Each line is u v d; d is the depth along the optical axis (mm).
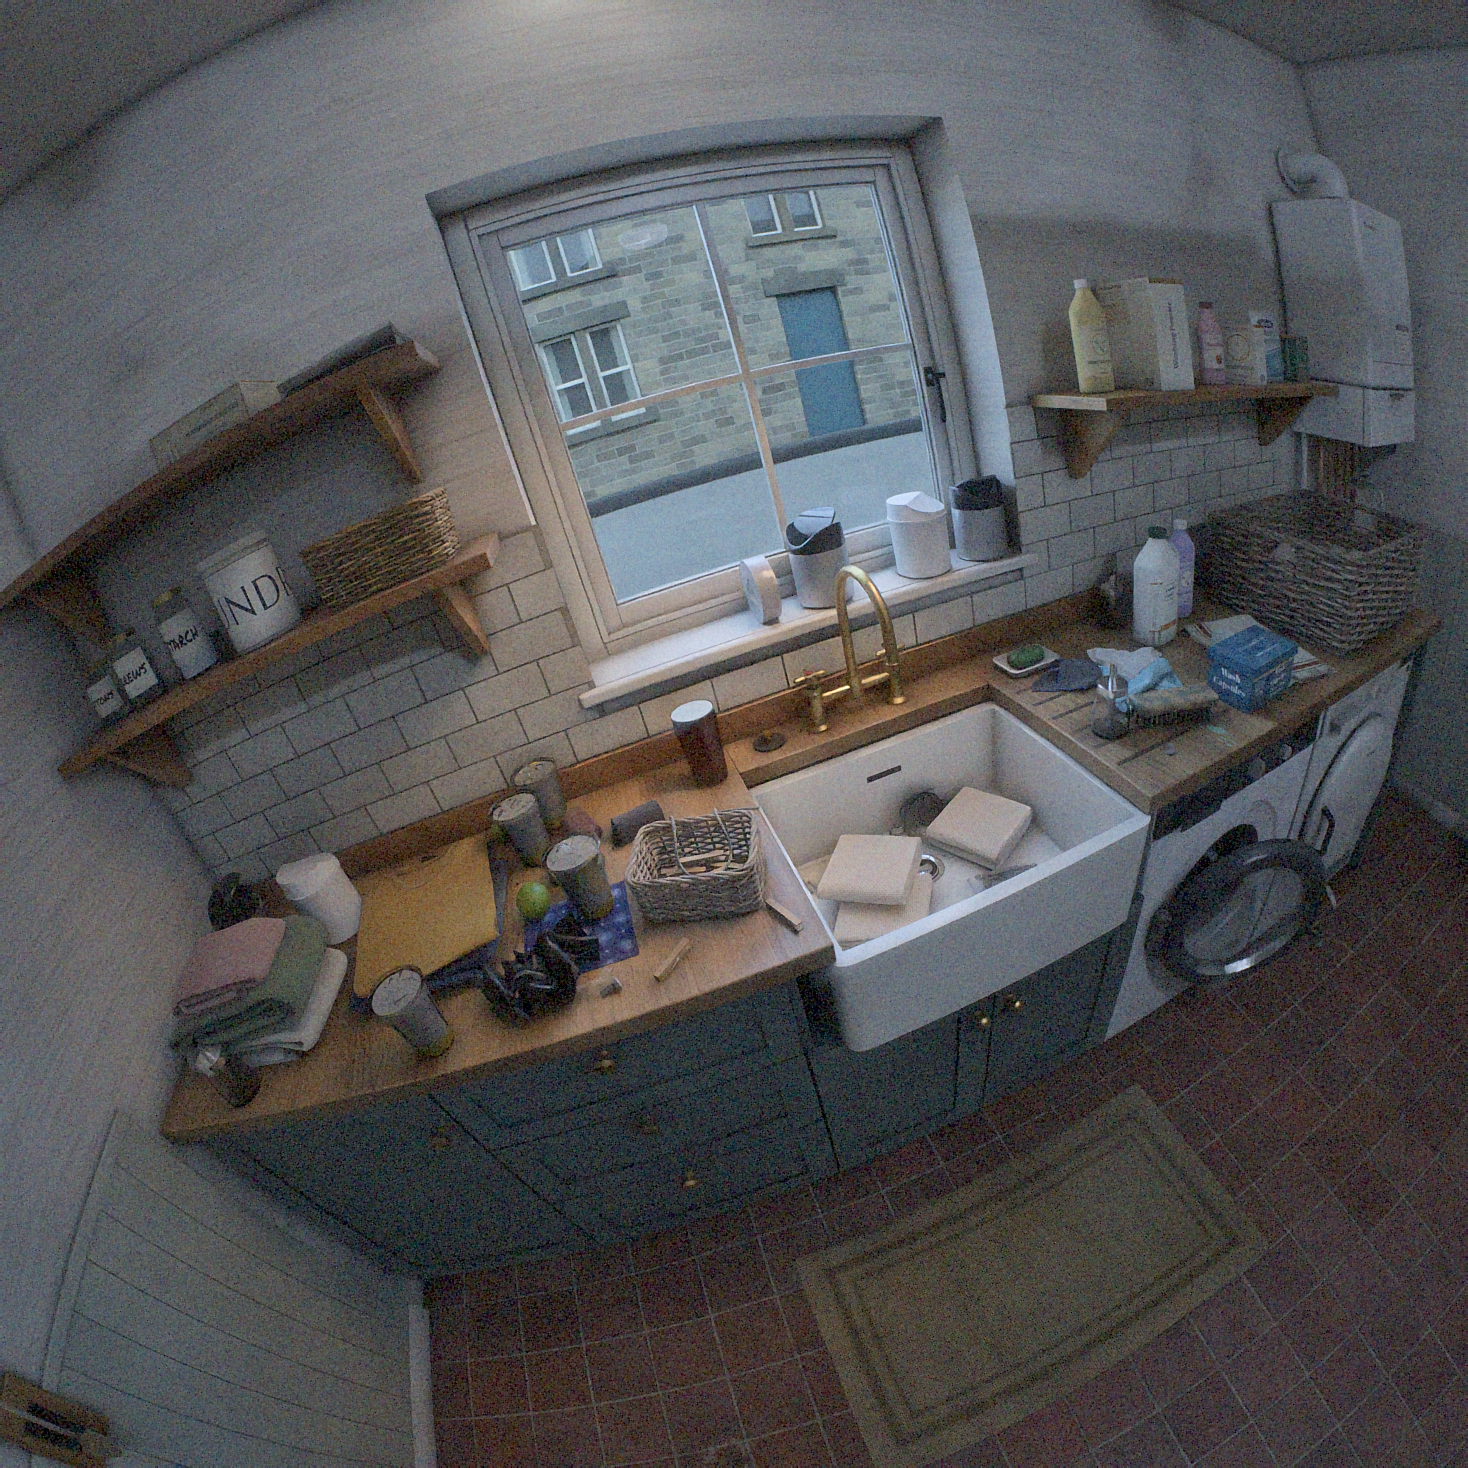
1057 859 918
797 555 1262
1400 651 977
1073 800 1112
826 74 767
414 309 865
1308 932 1076
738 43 713
